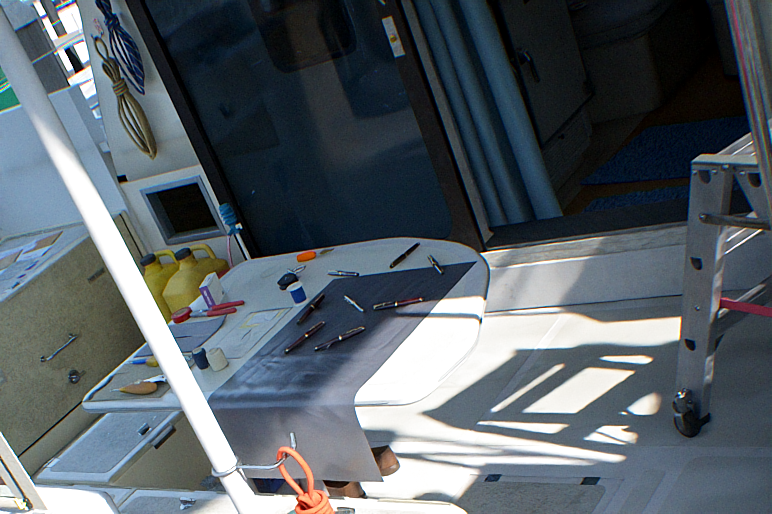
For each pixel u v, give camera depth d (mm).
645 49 4955
